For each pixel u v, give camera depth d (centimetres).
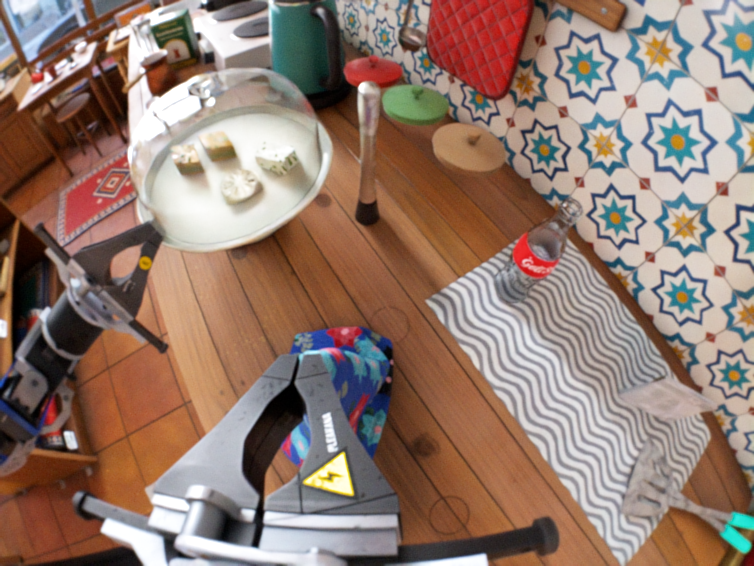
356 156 53.6
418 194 50.1
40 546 64.3
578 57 32.8
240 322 38.9
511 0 31.0
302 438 24.3
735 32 14.3
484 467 32.3
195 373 35.3
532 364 38.2
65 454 77.3
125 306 24.8
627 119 32.0
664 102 26.5
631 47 26.1
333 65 48.7
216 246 32.6
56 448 80.7
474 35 39.2
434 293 42.3
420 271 43.7
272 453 12.5
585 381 37.2
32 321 99.8
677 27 19.8
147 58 60.0
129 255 143.0
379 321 40.1
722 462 30.3
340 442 10.6
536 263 33.2
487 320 40.8
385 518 8.1
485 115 53.0
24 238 107.9
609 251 44.3
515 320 40.9
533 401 36.0
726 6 13.4
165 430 106.7
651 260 38.0
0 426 17.6
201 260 42.7
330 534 7.8
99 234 148.3
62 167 176.3
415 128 58.2
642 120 30.2
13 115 125.1
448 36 43.1
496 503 30.5
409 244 45.6
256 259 43.2
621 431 34.0
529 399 36.1
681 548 24.7
